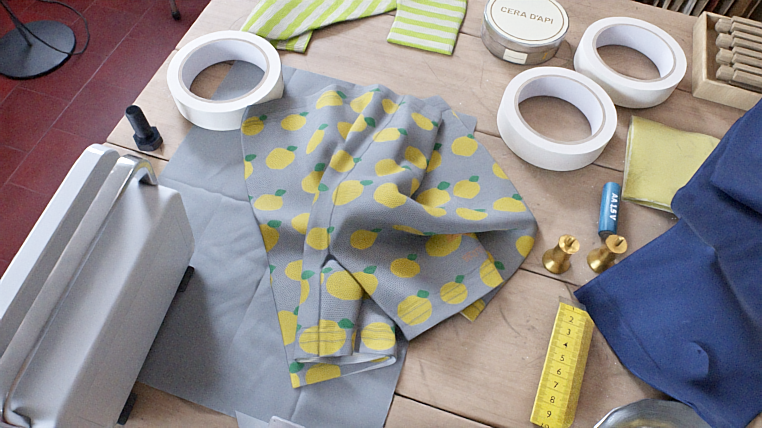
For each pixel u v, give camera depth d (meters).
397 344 0.383
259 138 0.469
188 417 0.353
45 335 0.275
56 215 0.283
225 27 0.544
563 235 0.397
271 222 0.414
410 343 0.384
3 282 0.262
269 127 0.475
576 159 0.451
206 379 0.365
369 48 0.534
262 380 0.366
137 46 1.665
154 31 1.701
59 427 0.261
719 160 0.462
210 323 0.385
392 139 0.440
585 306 0.400
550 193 0.454
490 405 0.364
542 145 0.447
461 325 0.392
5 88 1.562
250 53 0.505
